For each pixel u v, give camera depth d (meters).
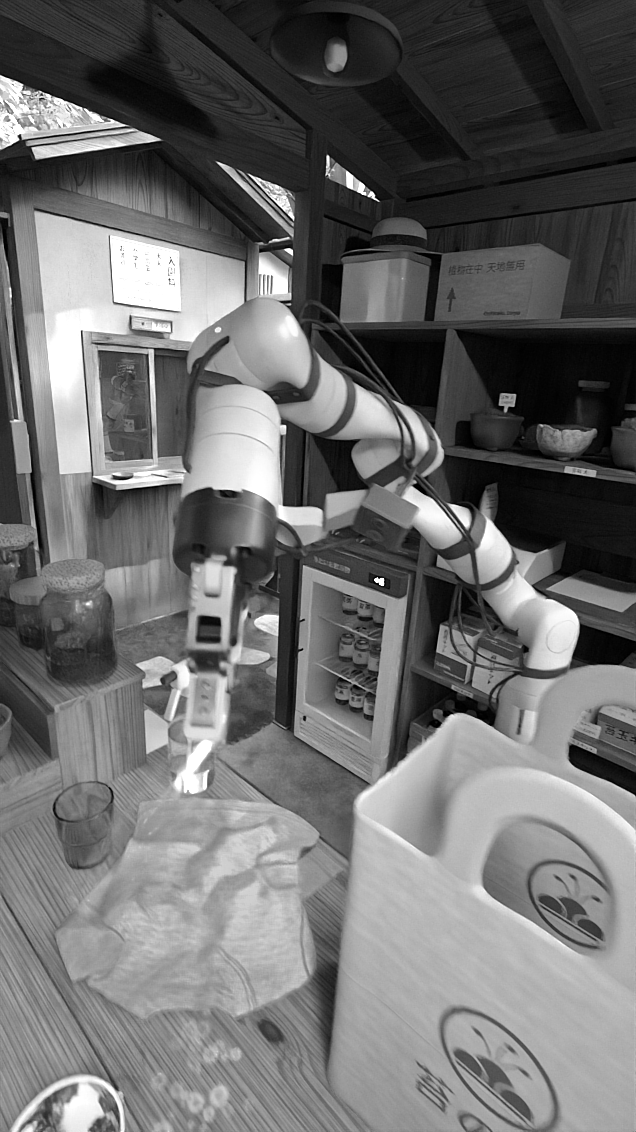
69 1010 0.551
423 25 1.374
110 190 2.546
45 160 2.248
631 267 1.613
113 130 2.192
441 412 1.593
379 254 1.677
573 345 1.760
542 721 0.468
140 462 3.008
